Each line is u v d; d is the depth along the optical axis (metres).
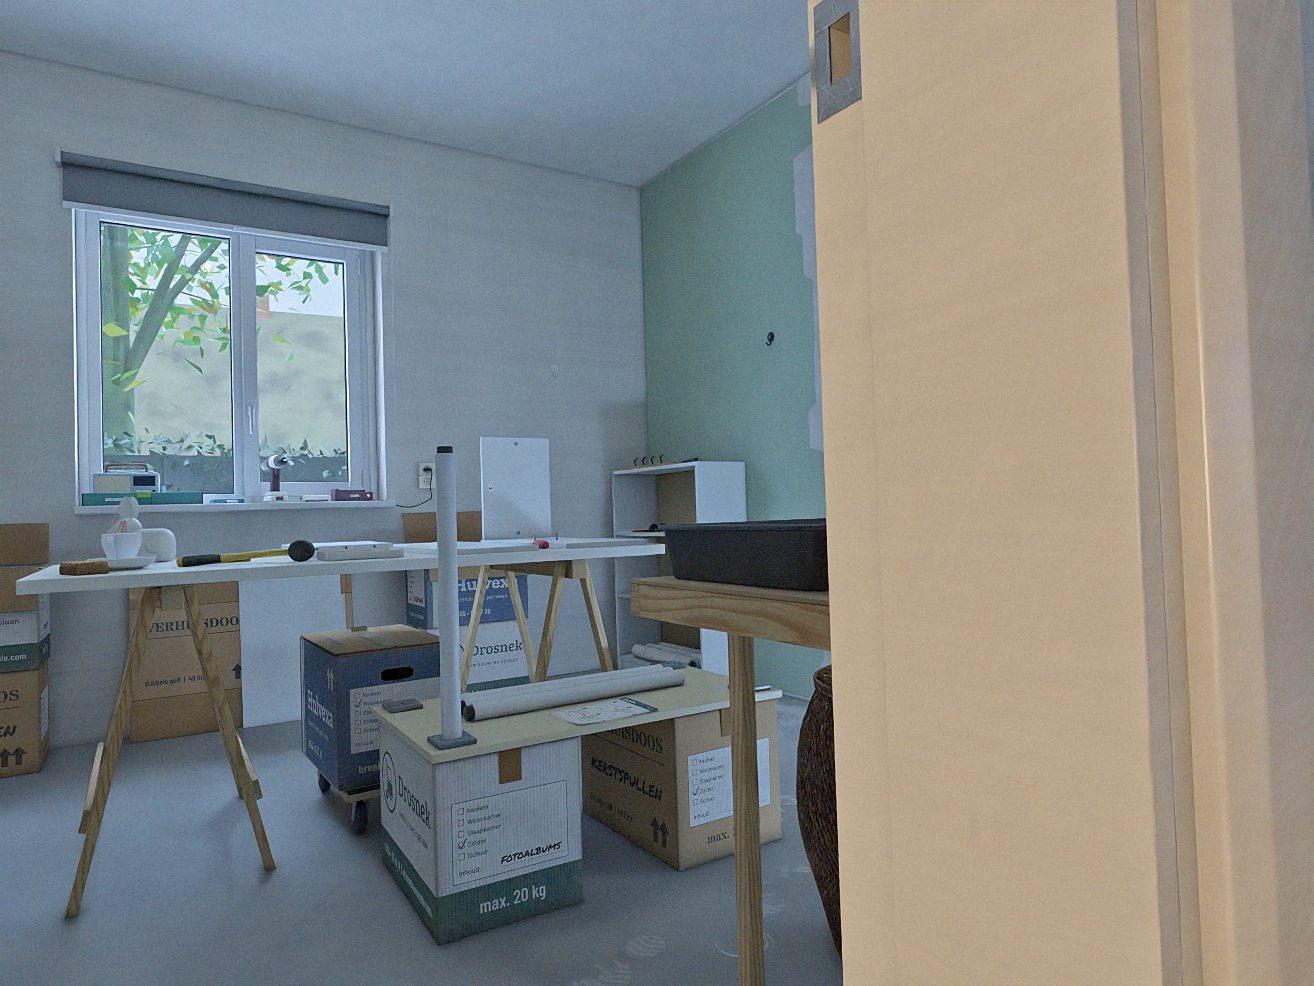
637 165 4.370
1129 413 0.253
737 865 1.032
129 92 3.366
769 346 3.721
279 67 3.324
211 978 1.514
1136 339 0.254
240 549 3.518
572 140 4.054
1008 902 0.291
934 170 0.314
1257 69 0.271
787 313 3.614
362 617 3.774
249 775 2.012
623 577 4.407
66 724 3.174
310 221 3.704
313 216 3.712
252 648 3.445
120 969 1.555
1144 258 0.258
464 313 4.091
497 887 1.669
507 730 1.764
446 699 1.663
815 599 0.721
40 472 3.161
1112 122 0.257
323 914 1.748
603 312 4.515
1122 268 0.255
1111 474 0.258
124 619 3.287
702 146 4.144
